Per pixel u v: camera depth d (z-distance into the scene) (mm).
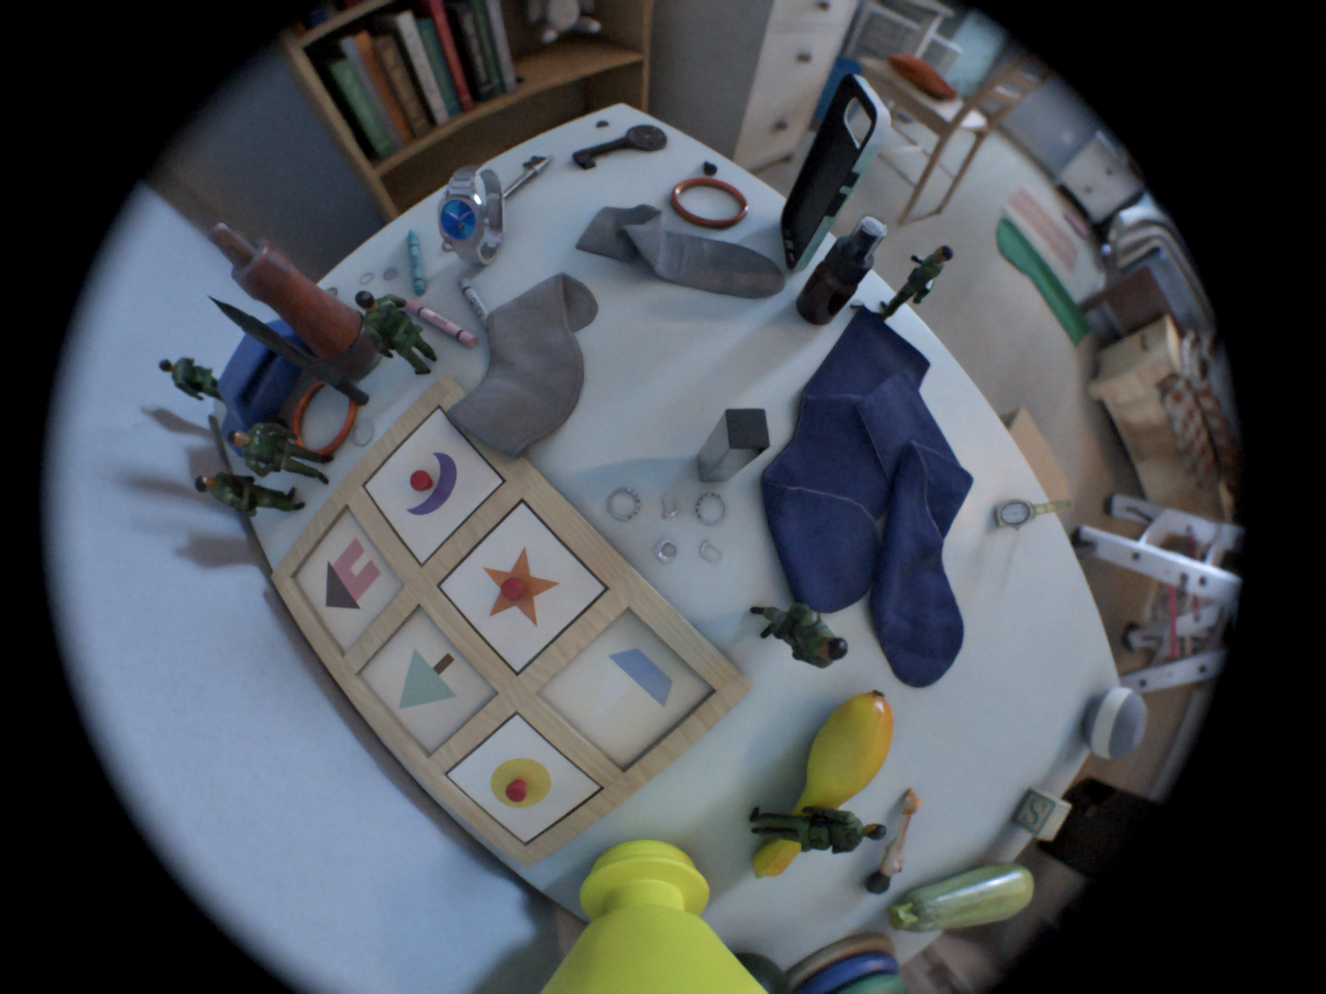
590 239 274
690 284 270
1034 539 256
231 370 189
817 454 255
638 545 245
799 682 236
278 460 189
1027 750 228
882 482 254
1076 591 251
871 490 253
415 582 226
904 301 242
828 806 190
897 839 205
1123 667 848
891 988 132
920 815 220
